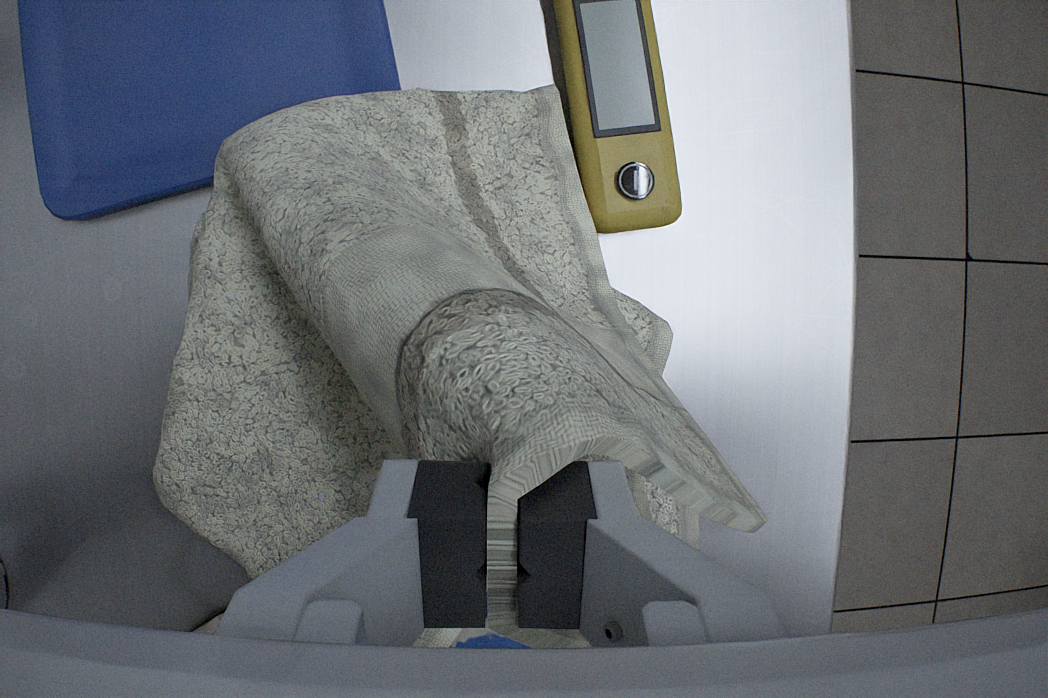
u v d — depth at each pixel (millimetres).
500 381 105
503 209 224
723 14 240
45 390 251
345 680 51
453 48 241
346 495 225
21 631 53
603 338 207
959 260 1124
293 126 192
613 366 182
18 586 258
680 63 242
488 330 115
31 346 250
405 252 137
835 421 253
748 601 70
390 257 136
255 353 225
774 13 240
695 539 251
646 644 66
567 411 99
